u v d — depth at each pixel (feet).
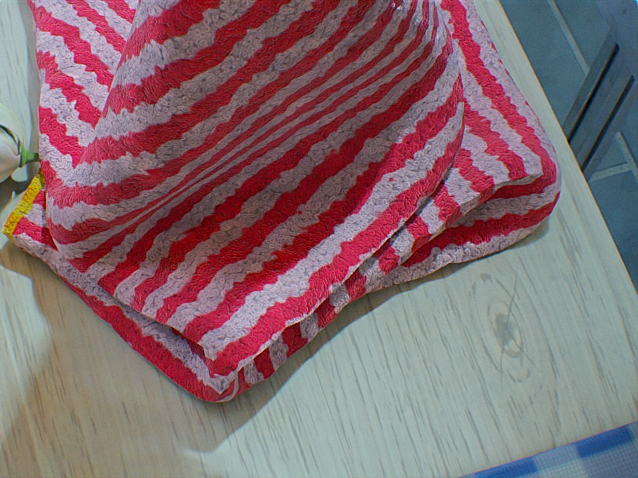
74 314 1.363
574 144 4.166
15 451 1.290
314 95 1.202
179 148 1.167
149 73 1.113
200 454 1.296
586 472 1.276
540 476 1.276
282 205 1.329
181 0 1.044
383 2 1.120
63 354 1.341
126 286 1.309
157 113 1.134
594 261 1.408
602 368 1.349
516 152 1.365
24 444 1.294
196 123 1.142
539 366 1.349
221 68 1.094
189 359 1.304
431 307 1.378
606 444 1.292
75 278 1.347
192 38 1.067
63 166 1.368
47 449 1.293
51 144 1.374
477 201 1.349
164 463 1.290
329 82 1.187
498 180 1.342
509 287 1.391
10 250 1.395
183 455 1.295
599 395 1.335
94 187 1.236
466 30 1.504
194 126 1.145
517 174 1.349
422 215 1.346
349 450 1.302
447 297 1.384
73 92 1.398
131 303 1.310
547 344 1.361
